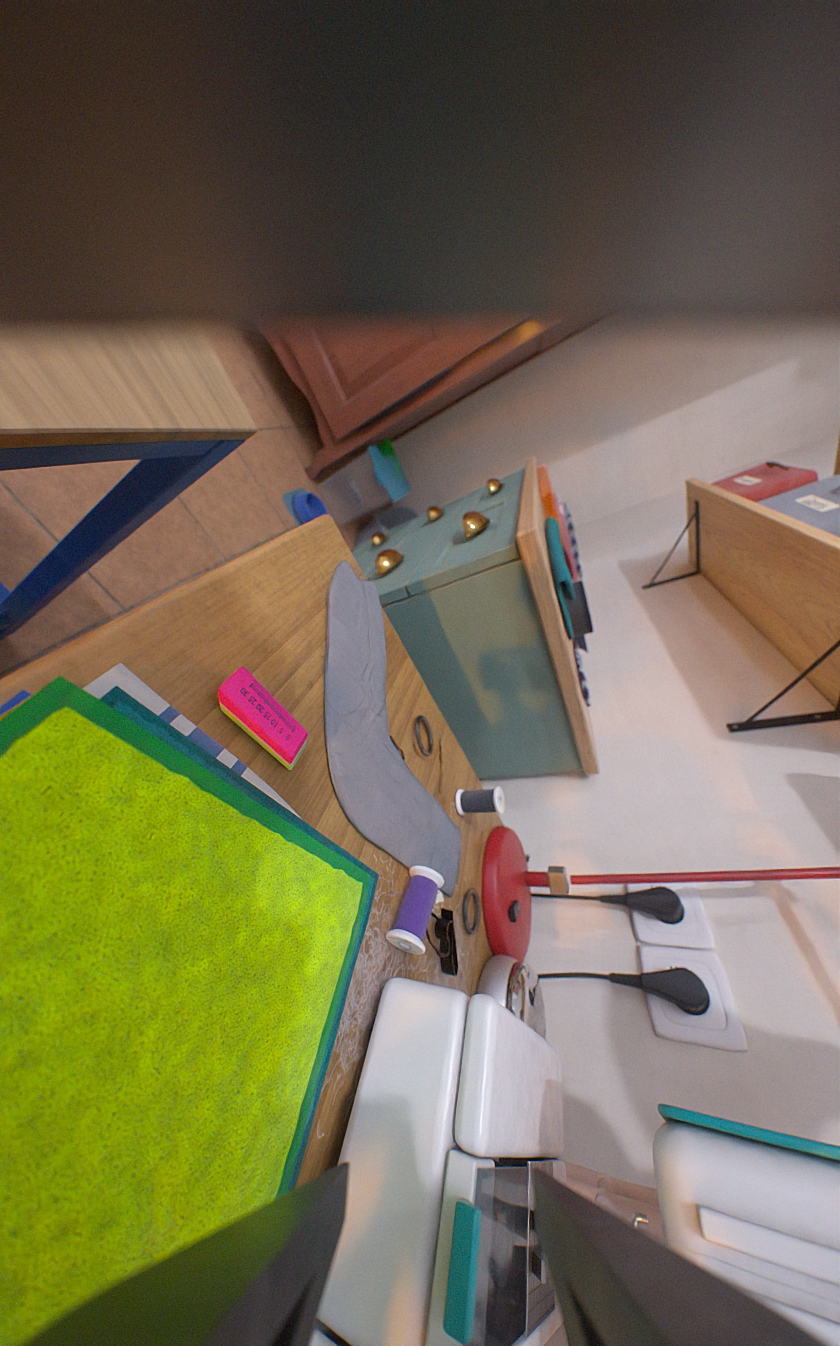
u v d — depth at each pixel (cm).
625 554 129.0
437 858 28.1
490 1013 16.1
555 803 61.5
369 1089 15.6
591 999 39.7
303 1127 13.5
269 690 17.4
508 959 32.5
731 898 41.4
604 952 42.5
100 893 9.7
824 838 41.9
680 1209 11.4
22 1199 7.3
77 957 9.0
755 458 146.5
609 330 132.5
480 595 45.1
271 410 127.4
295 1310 5.6
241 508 106.7
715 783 52.6
